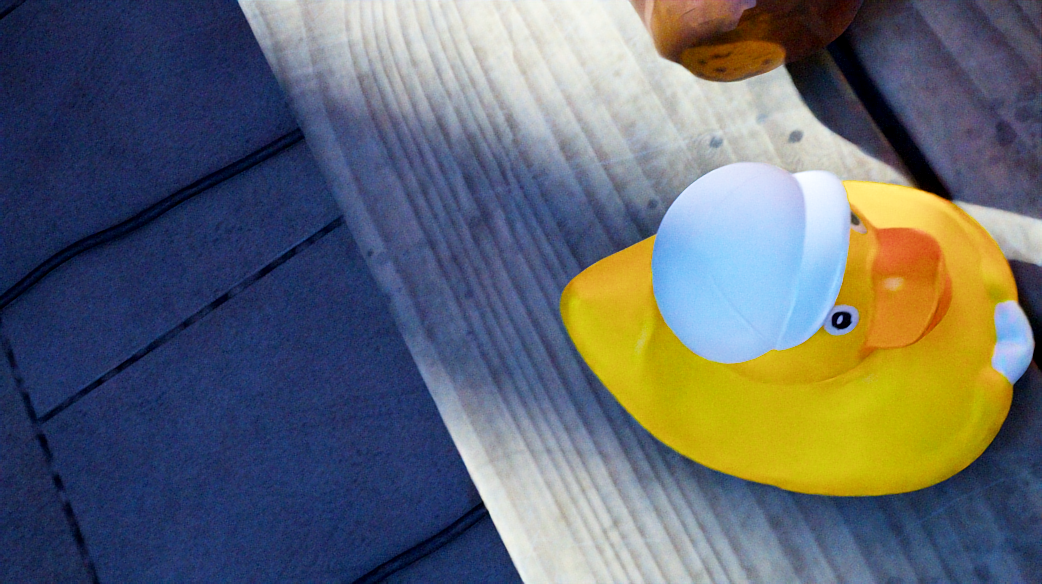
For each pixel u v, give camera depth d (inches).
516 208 15.47
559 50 15.75
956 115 14.26
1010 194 13.92
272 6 17.03
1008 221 13.87
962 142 14.18
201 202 58.86
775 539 13.86
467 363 15.24
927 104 14.37
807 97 14.77
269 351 56.35
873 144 14.45
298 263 56.85
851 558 13.60
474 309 15.36
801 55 13.88
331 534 53.79
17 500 58.34
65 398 58.72
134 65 61.49
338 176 16.23
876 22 14.73
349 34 16.61
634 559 14.23
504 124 15.75
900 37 14.61
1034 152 13.94
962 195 14.07
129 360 58.29
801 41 13.56
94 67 62.13
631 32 15.53
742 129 14.90
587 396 14.76
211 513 55.51
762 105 14.90
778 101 14.85
